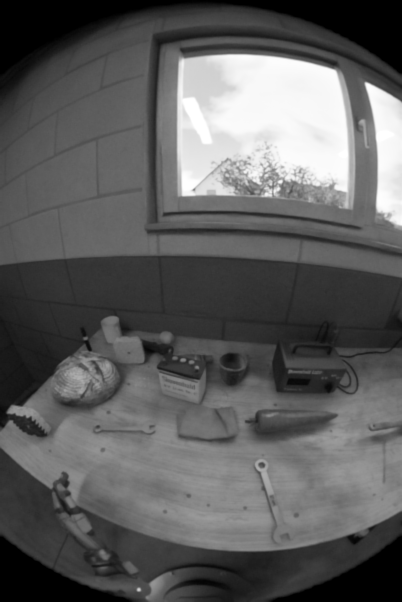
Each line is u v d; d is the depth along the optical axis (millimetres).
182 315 782
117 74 361
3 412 1049
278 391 519
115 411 466
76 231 695
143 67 346
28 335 1134
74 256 750
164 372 483
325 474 281
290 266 614
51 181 603
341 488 237
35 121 456
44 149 533
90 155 541
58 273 811
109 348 729
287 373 483
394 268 519
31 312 1000
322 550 324
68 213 663
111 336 740
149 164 573
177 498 270
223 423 425
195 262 672
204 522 223
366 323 640
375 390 469
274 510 229
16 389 1252
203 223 583
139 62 331
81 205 640
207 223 581
